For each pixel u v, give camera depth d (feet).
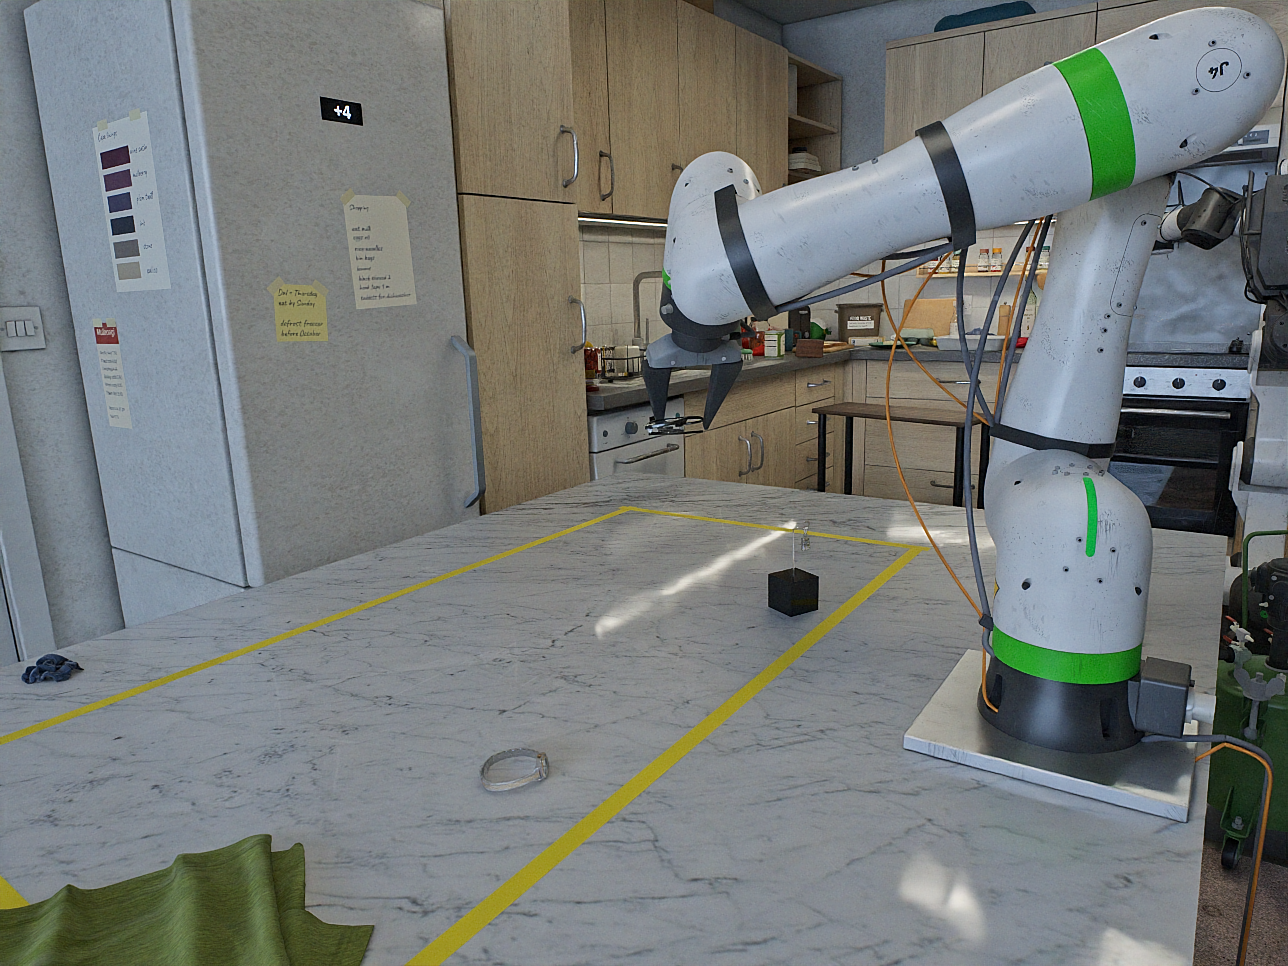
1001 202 2.449
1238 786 5.690
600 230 10.415
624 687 3.284
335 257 5.237
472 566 4.825
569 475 7.452
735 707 3.096
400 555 5.080
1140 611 2.593
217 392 4.931
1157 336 11.475
